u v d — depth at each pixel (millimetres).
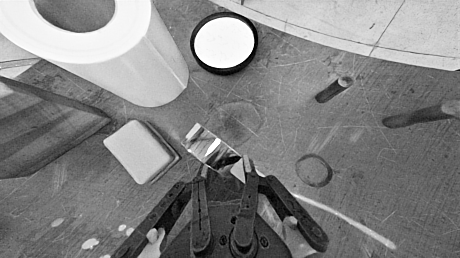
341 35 1281
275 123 230
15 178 231
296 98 240
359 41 1254
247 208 90
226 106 243
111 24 156
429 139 213
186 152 226
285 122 230
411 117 193
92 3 190
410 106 226
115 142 199
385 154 210
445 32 1215
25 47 152
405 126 208
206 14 296
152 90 207
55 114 192
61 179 227
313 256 80
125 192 216
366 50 1229
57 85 268
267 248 75
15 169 213
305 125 227
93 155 233
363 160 209
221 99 247
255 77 255
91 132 237
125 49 150
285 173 210
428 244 186
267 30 278
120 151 195
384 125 220
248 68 260
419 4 1288
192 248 70
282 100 240
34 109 179
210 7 300
